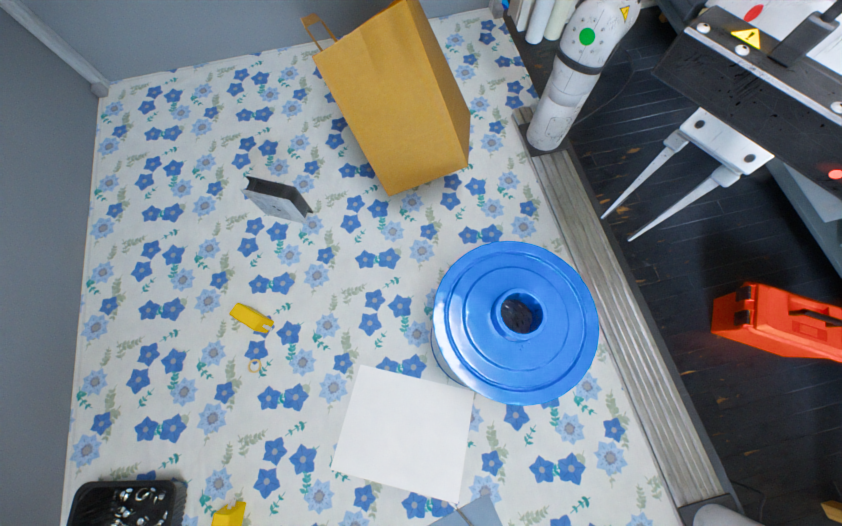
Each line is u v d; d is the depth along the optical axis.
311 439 0.651
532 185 0.820
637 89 1.837
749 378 1.352
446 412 0.652
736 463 1.258
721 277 1.488
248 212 0.815
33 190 0.708
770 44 0.153
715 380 1.353
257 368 0.697
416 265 0.761
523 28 1.983
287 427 0.659
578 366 0.388
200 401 0.679
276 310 0.735
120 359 0.709
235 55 0.977
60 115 0.812
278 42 0.971
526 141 0.818
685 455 0.601
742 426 1.297
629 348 0.662
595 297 0.697
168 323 0.732
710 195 1.619
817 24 0.133
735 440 1.282
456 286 0.421
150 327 0.730
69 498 0.629
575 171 0.795
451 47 0.973
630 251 1.537
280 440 0.652
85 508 0.582
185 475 0.637
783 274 1.485
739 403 1.323
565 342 0.396
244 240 0.791
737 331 1.291
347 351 0.703
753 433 1.289
